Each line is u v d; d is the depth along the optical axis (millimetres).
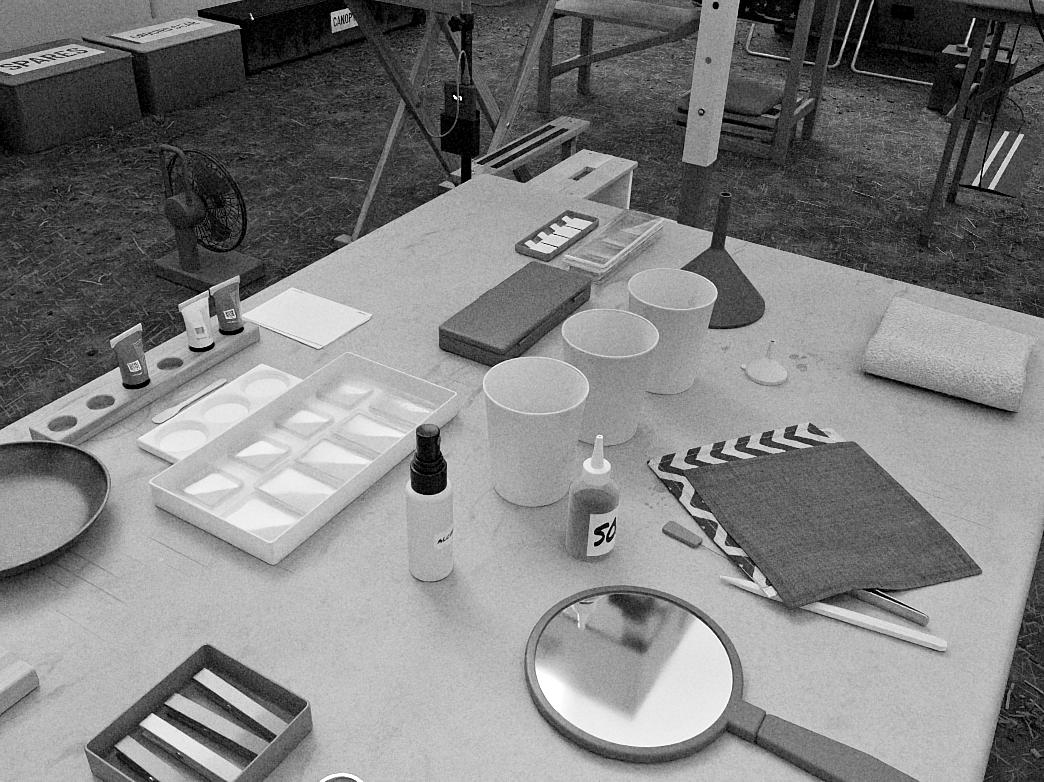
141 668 605
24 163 3273
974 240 3030
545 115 3902
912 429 853
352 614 649
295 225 2938
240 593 661
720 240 992
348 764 554
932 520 745
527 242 1127
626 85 4293
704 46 1407
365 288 1034
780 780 555
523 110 3945
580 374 737
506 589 673
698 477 777
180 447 790
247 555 692
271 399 839
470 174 2067
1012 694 1551
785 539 712
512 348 911
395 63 2640
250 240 2839
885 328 966
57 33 3795
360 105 3922
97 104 3499
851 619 655
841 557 700
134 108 3637
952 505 767
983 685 618
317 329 955
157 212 2980
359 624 642
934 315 983
